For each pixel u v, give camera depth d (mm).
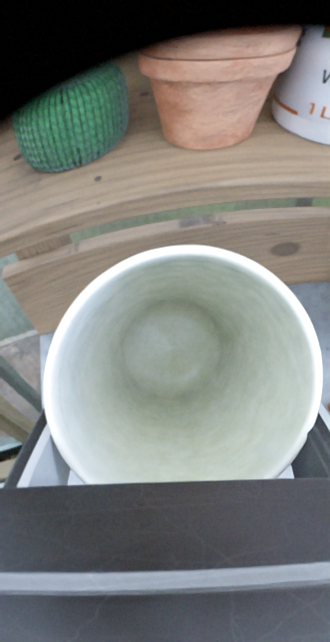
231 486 85
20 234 176
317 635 66
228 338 189
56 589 63
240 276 116
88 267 414
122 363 189
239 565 71
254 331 160
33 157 156
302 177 205
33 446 105
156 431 174
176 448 166
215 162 198
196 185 193
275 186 208
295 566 73
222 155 199
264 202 1599
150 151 192
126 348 192
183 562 70
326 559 75
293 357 135
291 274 557
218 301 164
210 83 135
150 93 202
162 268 115
